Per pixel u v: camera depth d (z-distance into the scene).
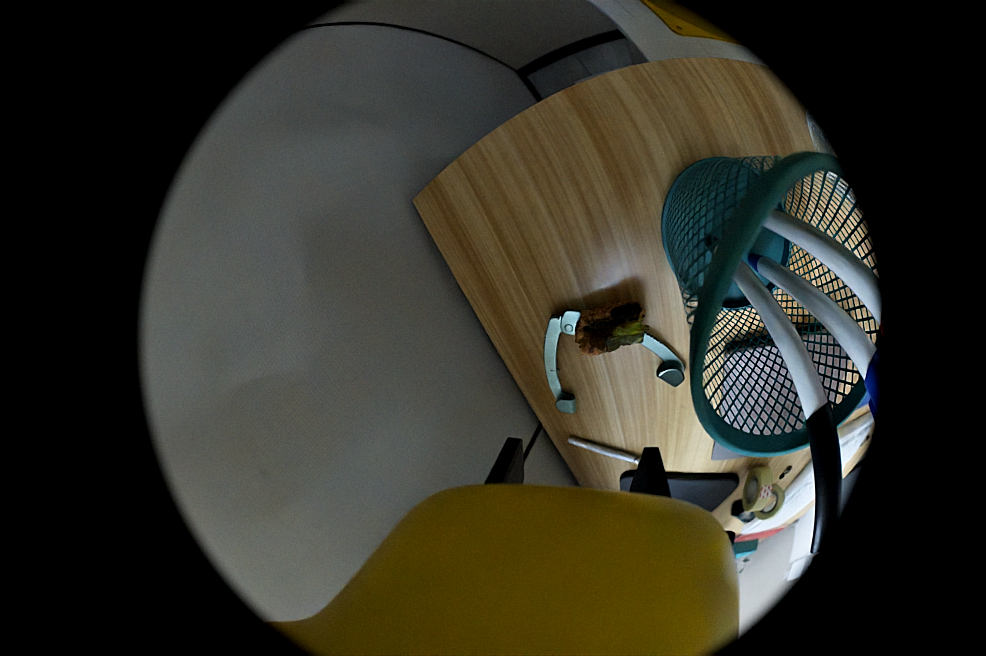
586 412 0.220
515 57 0.338
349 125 0.116
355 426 0.130
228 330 0.064
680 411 0.159
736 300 0.089
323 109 0.088
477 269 0.177
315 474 0.099
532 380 0.229
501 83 0.334
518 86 0.405
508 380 0.258
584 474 0.318
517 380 0.241
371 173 0.143
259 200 0.072
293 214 0.097
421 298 0.183
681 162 0.070
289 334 0.101
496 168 0.119
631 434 0.207
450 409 0.195
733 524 0.226
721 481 0.162
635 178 0.088
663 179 0.081
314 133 0.091
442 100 0.201
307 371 0.109
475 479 0.204
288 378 0.098
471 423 0.211
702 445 0.165
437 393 0.187
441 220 0.162
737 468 0.153
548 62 0.380
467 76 0.242
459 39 0.204
